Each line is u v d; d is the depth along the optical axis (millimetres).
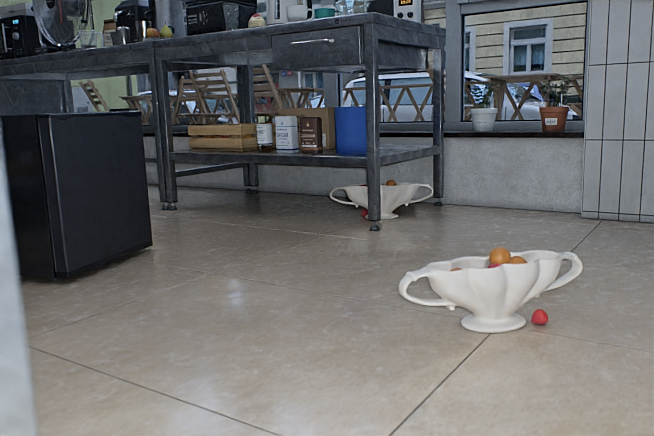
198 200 3354
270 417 979
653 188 2356
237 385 1096
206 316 1467
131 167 2053
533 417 953
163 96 2937
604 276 1691
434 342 1264
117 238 1991
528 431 913
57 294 1685
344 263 1918
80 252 1824
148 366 1190
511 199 2790
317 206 3027
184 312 1501
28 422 360
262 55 3382
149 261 2023
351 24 2285
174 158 2972
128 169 2038
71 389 1101
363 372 1133
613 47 2351
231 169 3748
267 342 1292
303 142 2625
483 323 1325
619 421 933
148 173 4195
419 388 1062
